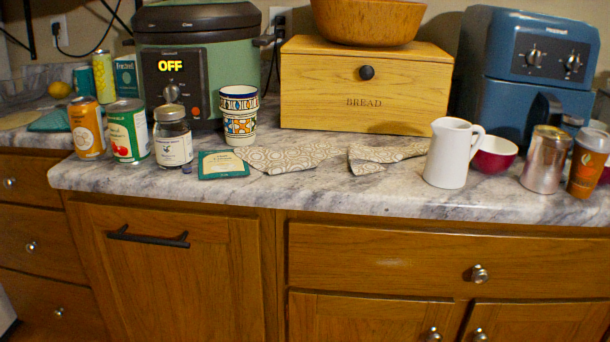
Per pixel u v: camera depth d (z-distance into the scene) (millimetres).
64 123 916
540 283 692
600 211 611
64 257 1052
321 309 769
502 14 710
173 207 722
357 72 843
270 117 997
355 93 865
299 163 718
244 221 693
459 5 1056
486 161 698
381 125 891
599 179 675
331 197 650
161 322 855
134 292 820
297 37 1007
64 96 1167
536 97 749
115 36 1196
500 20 713
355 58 830
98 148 736
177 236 725
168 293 807
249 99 772
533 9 1030
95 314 1151
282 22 1096
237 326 824
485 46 761
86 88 1140
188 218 703
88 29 1192
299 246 704
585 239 640
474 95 827
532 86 741
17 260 1095
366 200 645
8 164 928
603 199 643
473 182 696
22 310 1217
